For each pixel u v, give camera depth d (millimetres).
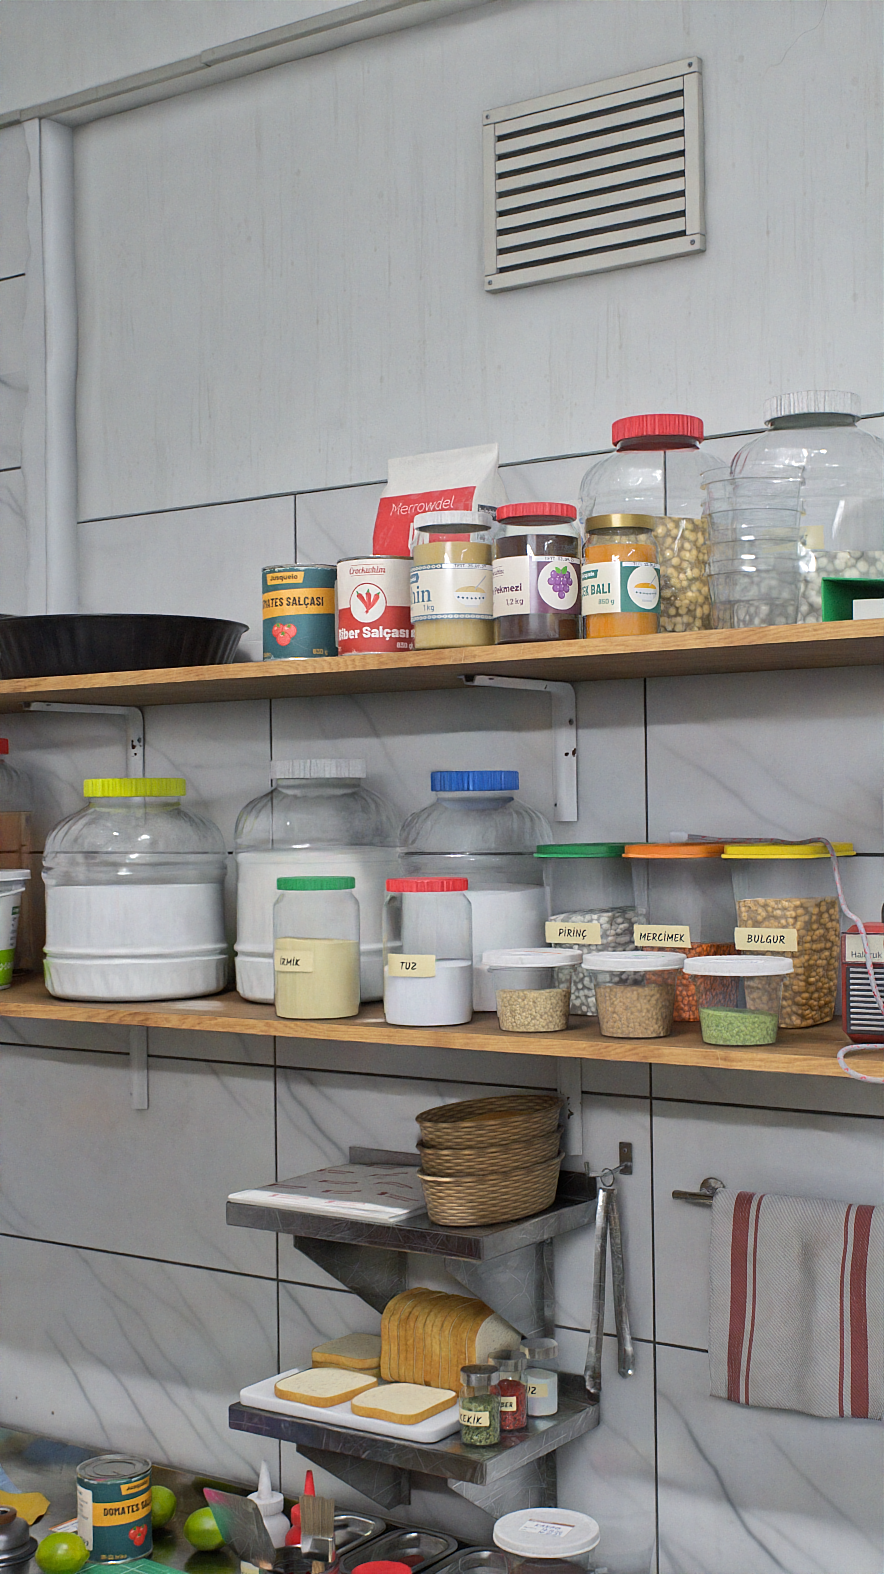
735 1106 2313
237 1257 2757
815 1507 2252
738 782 2308
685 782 2349
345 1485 2646
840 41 2295
